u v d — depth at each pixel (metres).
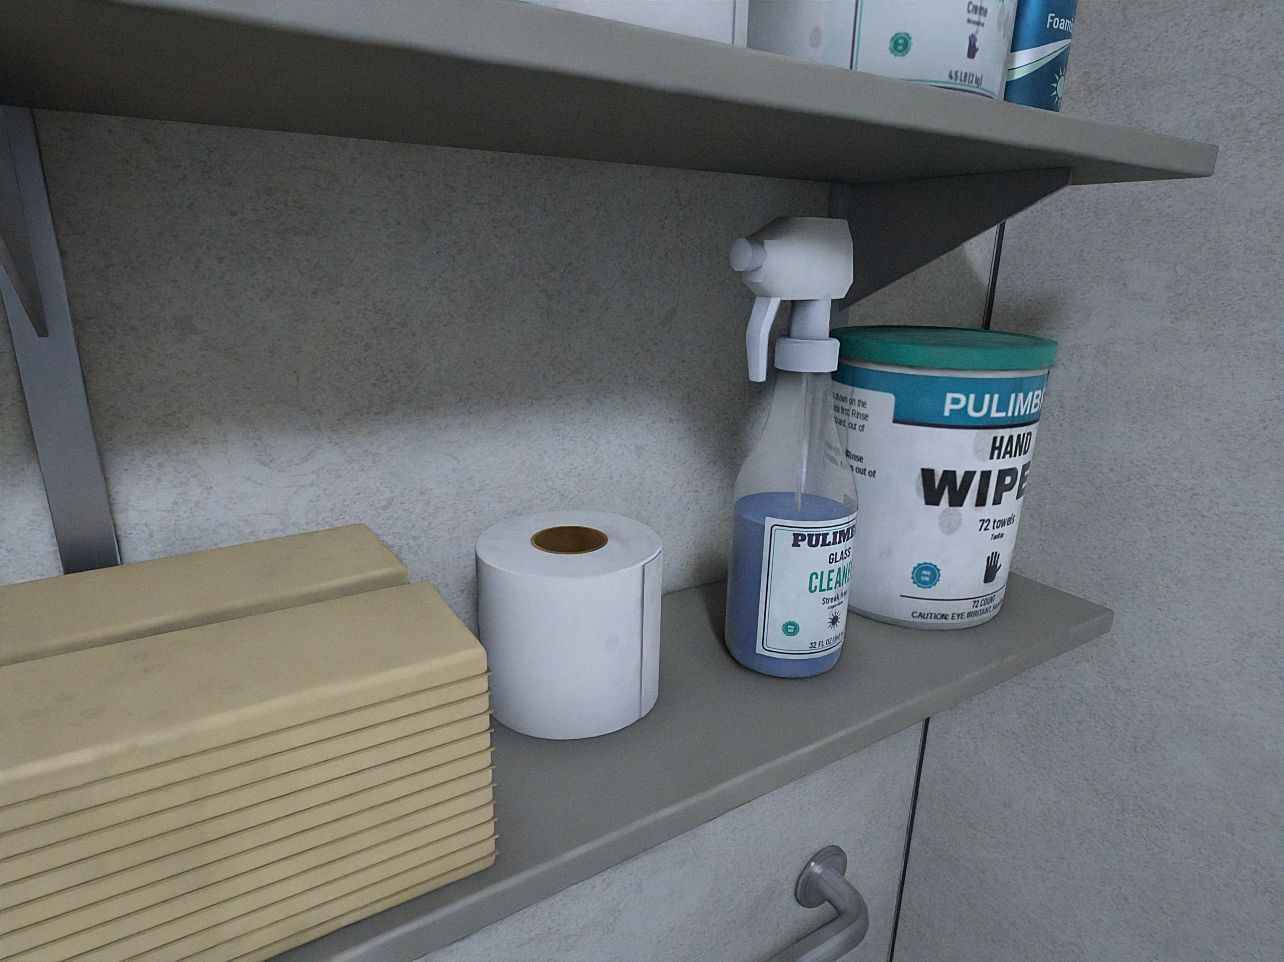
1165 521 0.659
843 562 0.472
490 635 0.426
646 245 0.538
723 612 0.580
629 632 0.420
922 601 0.551
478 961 0.625
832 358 0.451
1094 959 0.772
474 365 0.492
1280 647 0.602
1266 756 0.620
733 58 0.284
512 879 0.330
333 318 0.439
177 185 0.383
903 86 0.334
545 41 0.245
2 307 0.358
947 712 0.883
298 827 0.280
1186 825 0.680
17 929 0.239
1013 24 0.513
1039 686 0.781
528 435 0.526
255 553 0.393
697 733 0.433
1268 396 0.586
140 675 0.279
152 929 0.261
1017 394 0.508
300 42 0.218
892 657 0.520
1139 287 0.651
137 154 0.371
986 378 0.498
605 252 0.522
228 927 0.276
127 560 0.413
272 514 0.448
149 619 0.322
